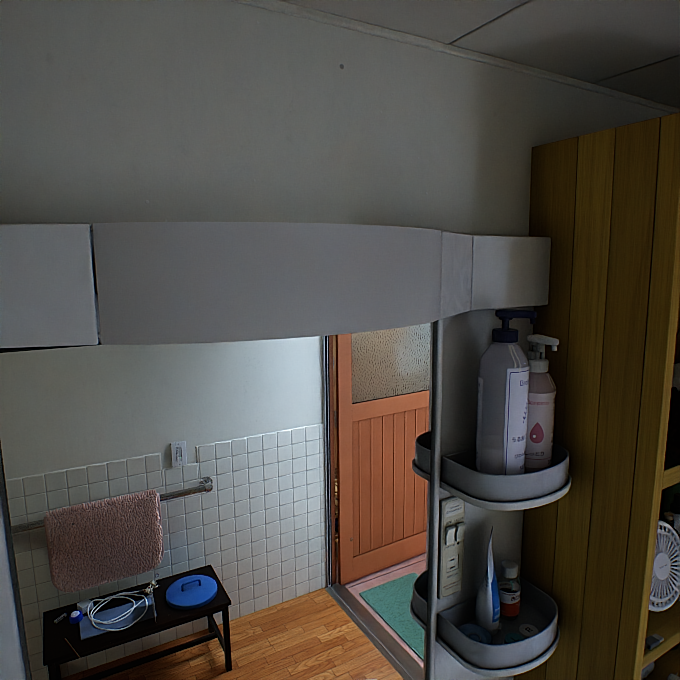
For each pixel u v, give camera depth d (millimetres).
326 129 597
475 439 755
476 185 721
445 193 695
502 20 591
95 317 423
